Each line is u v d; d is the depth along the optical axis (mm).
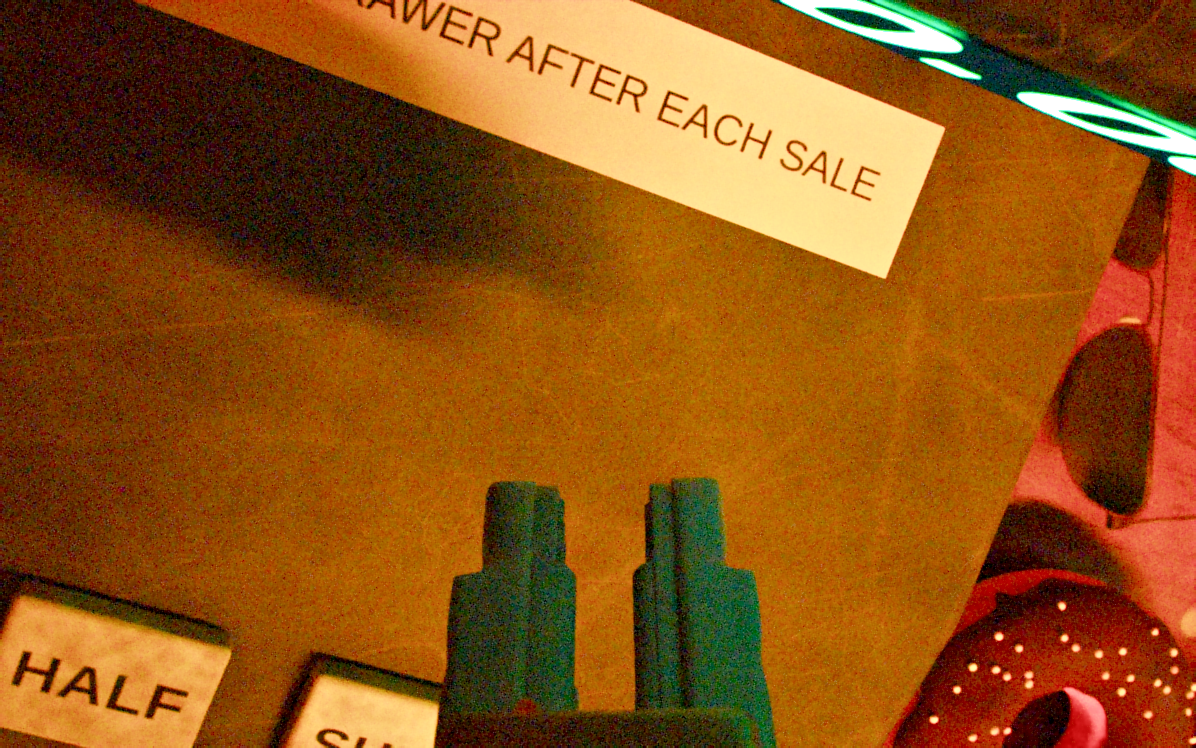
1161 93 208
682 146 317
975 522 348
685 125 317
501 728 174
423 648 337
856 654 352
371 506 321
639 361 324
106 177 295
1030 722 585
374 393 314
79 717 327
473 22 304
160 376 304
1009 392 344
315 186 304
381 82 302
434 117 306
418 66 303
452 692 225
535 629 236
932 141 329
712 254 324
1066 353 347
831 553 342
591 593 337
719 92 317
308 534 322
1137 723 549
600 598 337
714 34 315
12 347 298
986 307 339
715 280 325
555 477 325
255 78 298
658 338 324
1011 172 335
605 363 323
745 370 330
